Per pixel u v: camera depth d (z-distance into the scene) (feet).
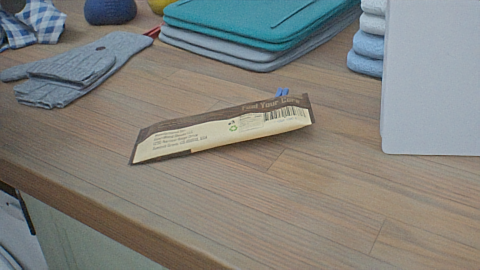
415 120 1.370
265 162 1.418
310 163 1.407
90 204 1.308
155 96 1.803
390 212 1.216
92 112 1.712
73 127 1.626
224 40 2.070
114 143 1.533
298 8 2.105
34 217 1.764
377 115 1.631
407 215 1.205
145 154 1.418
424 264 1.068
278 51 1.905
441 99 1.334
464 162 1.387
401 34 1.259
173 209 1.252
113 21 2.471
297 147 1.481
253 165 1.407
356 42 1.861
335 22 2.301
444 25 1.239
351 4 2.356
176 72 1.981
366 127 1.568
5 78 1.930
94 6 2.427
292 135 1.540
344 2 2.250
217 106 1.721
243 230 1.177
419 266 1.063
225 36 2.019
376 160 1.409
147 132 1.544
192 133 1.460
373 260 1.082
